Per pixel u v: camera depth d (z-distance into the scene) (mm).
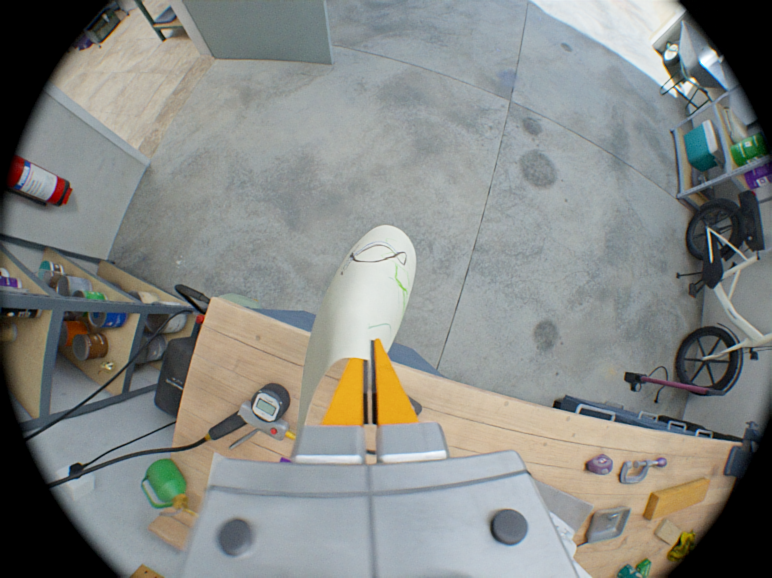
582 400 1305
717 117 1303
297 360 560
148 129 1511
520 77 1762
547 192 1644
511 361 1495
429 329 1485
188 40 1630
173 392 855
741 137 1181
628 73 1928
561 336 1535
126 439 683
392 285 180
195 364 540
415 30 1753
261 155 1539
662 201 1742
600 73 1872
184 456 509
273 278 1459
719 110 1292
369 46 1700
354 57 1677
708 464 595
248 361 551
